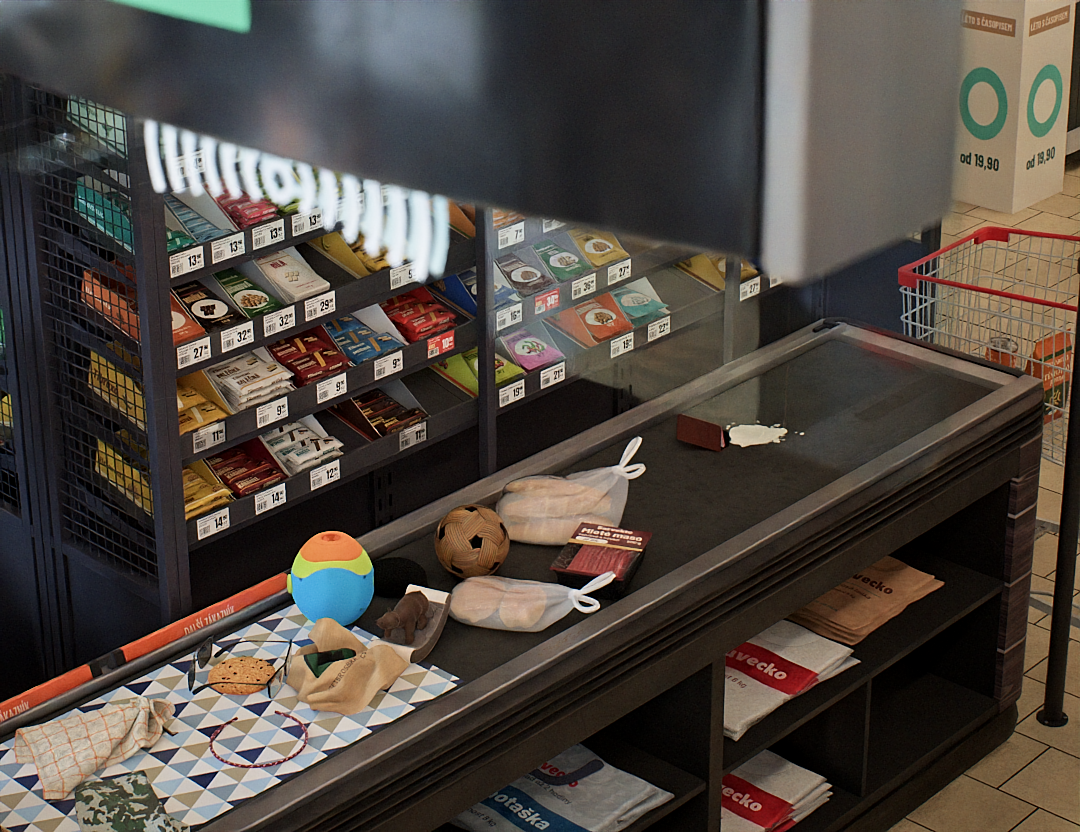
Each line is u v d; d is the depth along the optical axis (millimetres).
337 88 543
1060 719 4951
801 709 4307
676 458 4424
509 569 4008
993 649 4829
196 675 3681
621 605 3836
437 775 3470
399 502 4722
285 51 552
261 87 561
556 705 3653
